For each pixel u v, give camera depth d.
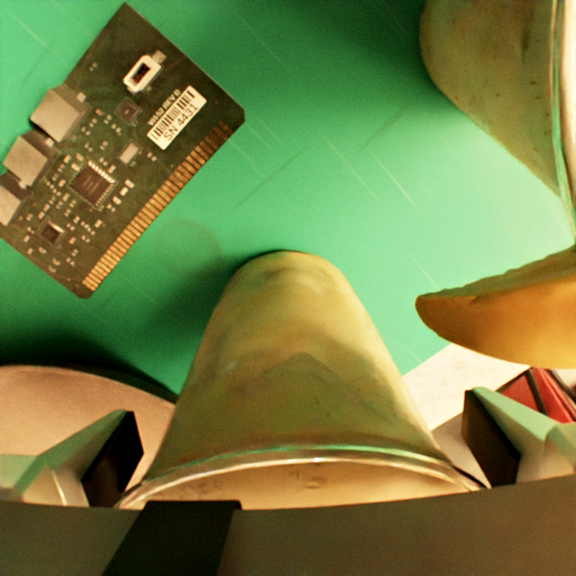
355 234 0.180
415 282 0.193
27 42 0.132
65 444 0.082
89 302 0.192
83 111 0.141
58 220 0.168
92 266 0.180
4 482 0.059
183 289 0.190
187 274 0.186
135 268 0.184
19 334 0.200
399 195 0.171
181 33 0.136
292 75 0.146
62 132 0.141
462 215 0.176
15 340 0.201
